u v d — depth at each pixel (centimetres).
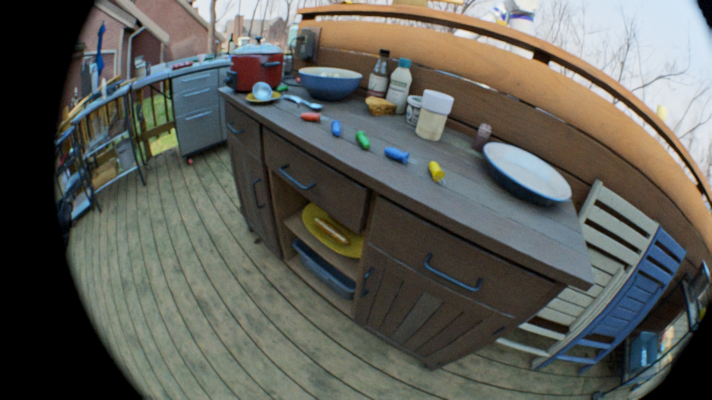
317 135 46.9
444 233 35.7
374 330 67.6
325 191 48.3
